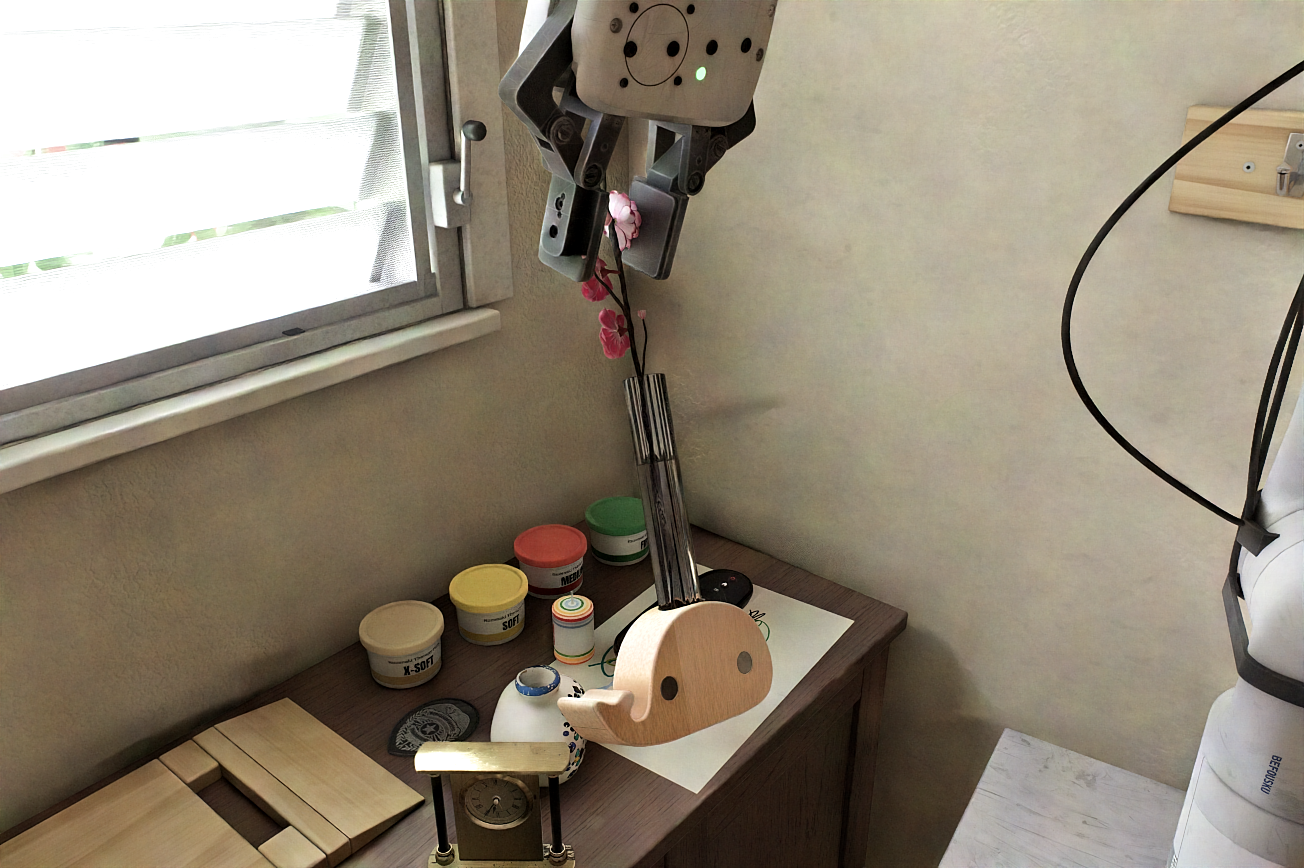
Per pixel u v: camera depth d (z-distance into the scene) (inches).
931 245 37.65
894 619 41.68
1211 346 32.49
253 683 37.99
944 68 35.24
